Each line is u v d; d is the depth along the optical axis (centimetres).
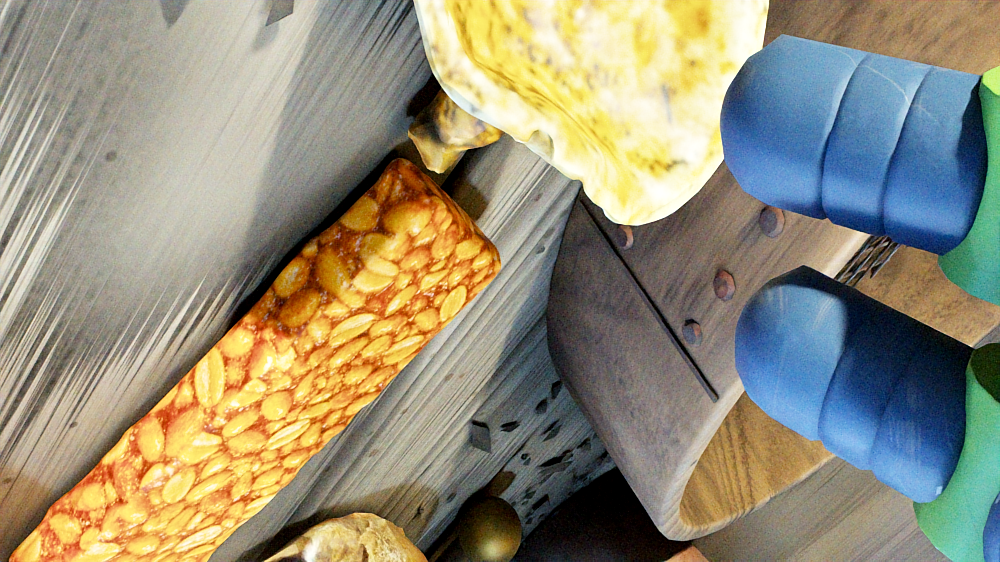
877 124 8.7
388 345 22.3
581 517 47.2
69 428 20.0
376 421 28.3
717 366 23.6
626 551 46.3
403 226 19.4
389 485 32.4
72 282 17.0
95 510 20.9
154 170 16.3
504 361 30.7
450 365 28.5
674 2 16.1
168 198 17.0
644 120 16.3
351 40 16.8
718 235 22.4
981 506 8.8
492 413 33.3
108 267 17.3
